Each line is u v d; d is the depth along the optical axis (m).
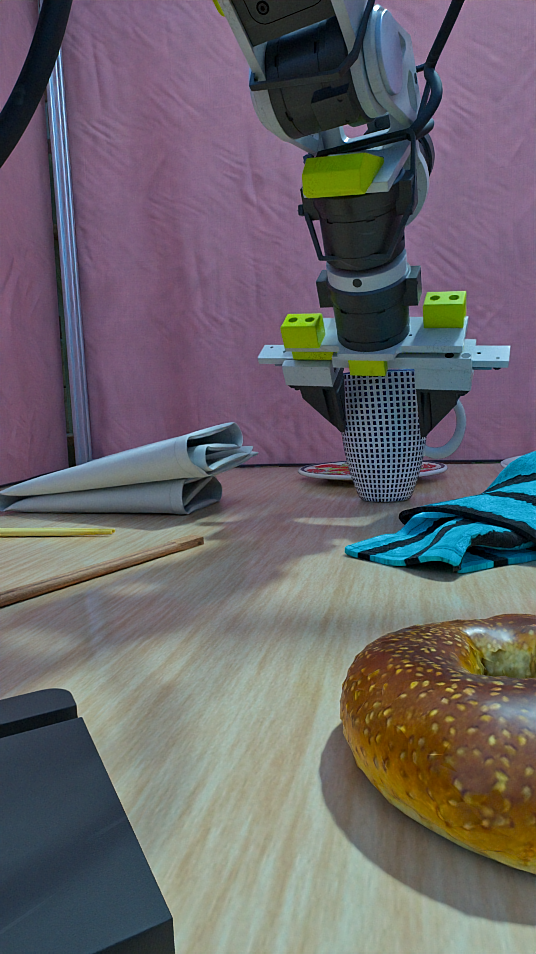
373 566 0.350
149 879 0.111
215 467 0.521
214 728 0.182
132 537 0.457
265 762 0.164
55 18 0.166
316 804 0.146
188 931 0.112
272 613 0.279
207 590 0.318
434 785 0.125
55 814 0.130
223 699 0.200
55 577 0.336
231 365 0.926
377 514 0.507
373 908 0.115
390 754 0.134
